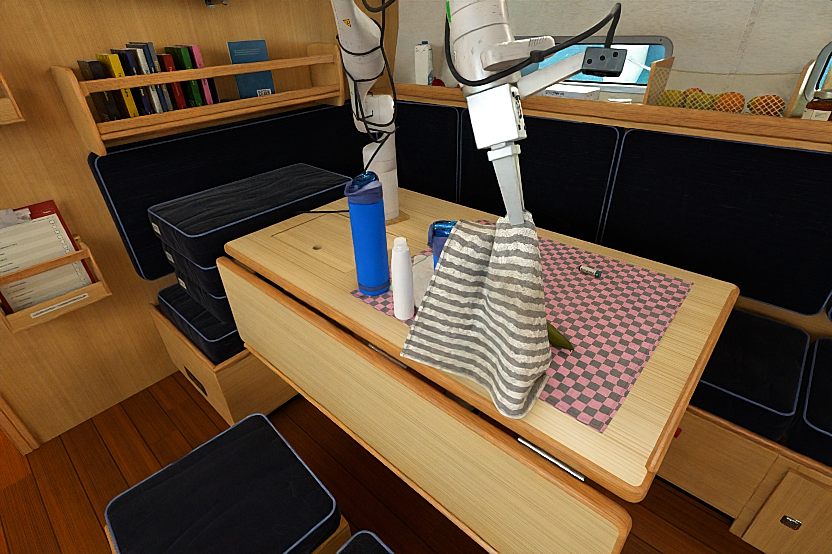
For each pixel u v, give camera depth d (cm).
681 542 116.7
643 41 150.2
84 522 127.4
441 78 199.8
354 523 124.3
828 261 115.1
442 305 64.0
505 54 44.4
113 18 127.8
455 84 196.6
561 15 164.3
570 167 152.6
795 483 99.2
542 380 69.1
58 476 140.8
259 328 115.2
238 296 116.1
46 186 129.3
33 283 130.7
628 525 53.5
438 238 61.7
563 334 79.3
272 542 79.1
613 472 55.6
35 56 118.2
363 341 115.3
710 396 108.3
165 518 83.1
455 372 69.5
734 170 120.7
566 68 47.8
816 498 97.5
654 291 90.0
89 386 157.4
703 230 131.9
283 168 167.9
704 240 132.9
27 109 120.6
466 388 69.0
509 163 51.8
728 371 110.1
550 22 167.5
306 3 169.8
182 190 151.0
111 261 149.0
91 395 159.0
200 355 135.5
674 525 120.5
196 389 171.9
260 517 82.7
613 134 138.9
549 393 67.3
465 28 48.6
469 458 70.4
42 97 122.1
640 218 143.5
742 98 120.6
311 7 171.9
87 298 137.8
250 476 89.9
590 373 70.6
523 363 59.6
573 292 90.7
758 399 102.6
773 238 121.0
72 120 127.6
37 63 119.0
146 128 127.0
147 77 123.4
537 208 168.2
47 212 128.7
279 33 165.9
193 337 138.3
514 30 176.2
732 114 114.1
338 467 139.9
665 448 57.5
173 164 146.1
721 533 118.3
